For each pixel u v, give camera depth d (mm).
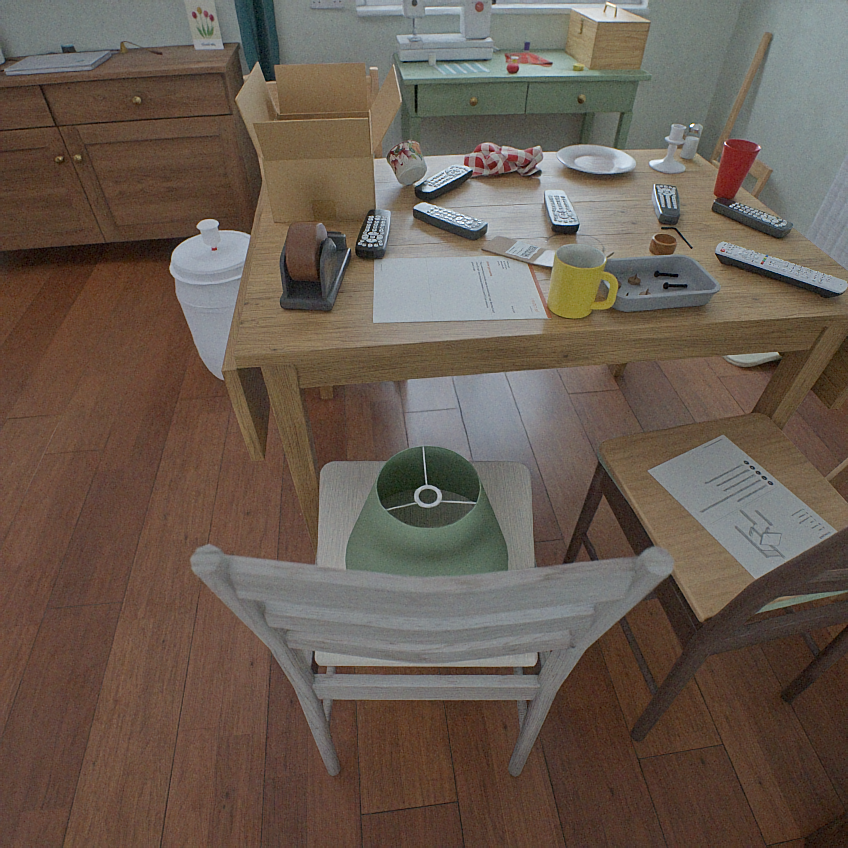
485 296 942
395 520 753
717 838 996
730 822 1013
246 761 1094
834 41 1914
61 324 2168
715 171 1361
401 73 2076
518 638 637
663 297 886
